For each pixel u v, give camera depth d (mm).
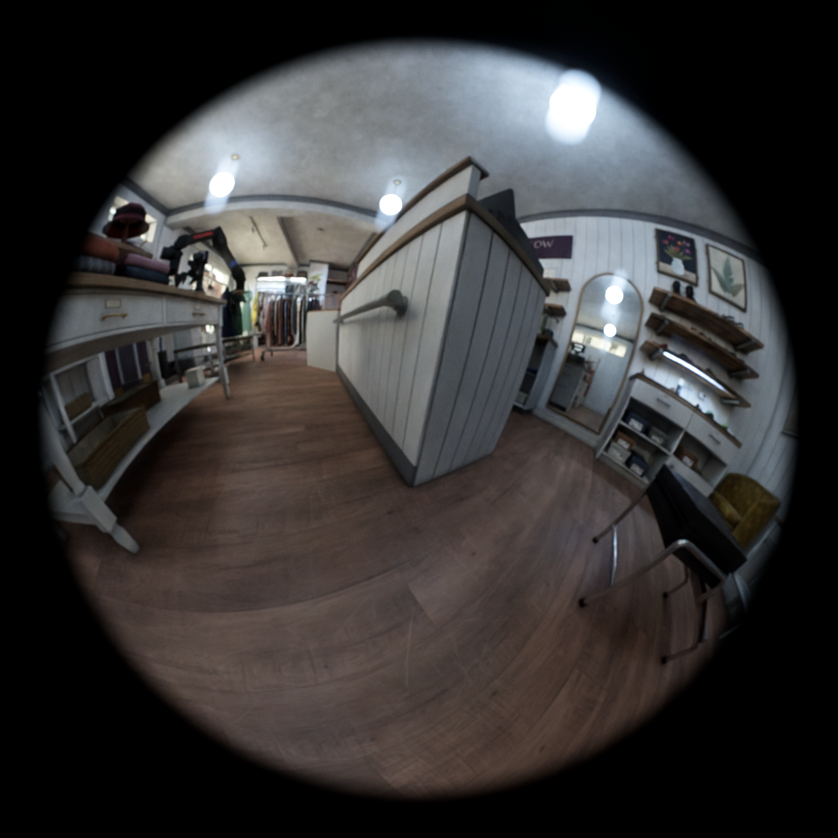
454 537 448
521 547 417
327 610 210
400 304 475
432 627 217
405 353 518
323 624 179
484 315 401
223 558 191
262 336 3727
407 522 475
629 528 398
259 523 329
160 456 257
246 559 227
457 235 261
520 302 454
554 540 430
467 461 767
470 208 210
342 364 1599
